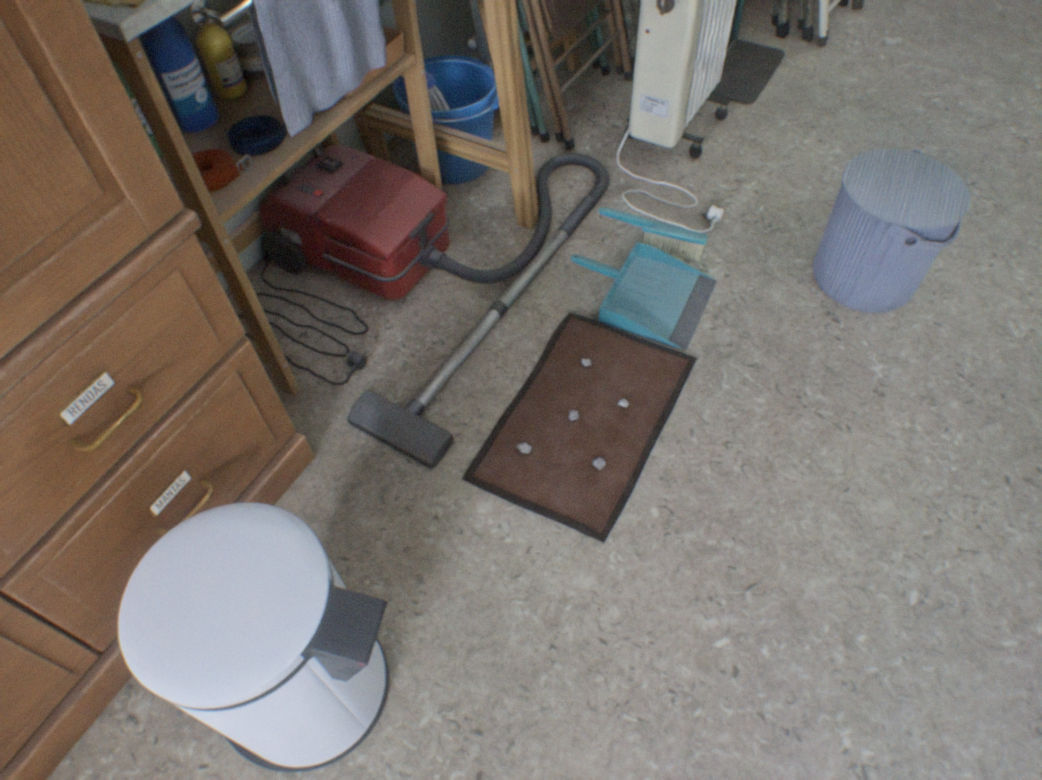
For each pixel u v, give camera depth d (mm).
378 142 1956
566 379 1598
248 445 1288
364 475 1479
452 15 2180
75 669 1118
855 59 2367
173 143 1075
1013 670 1219
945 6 2573
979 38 2438
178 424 1117
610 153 2090
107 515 1054
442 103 1930
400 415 1521
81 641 1138
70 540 1011
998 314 1695
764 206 1939
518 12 1881
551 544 1380
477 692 1223
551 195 1985
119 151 851
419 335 1697
